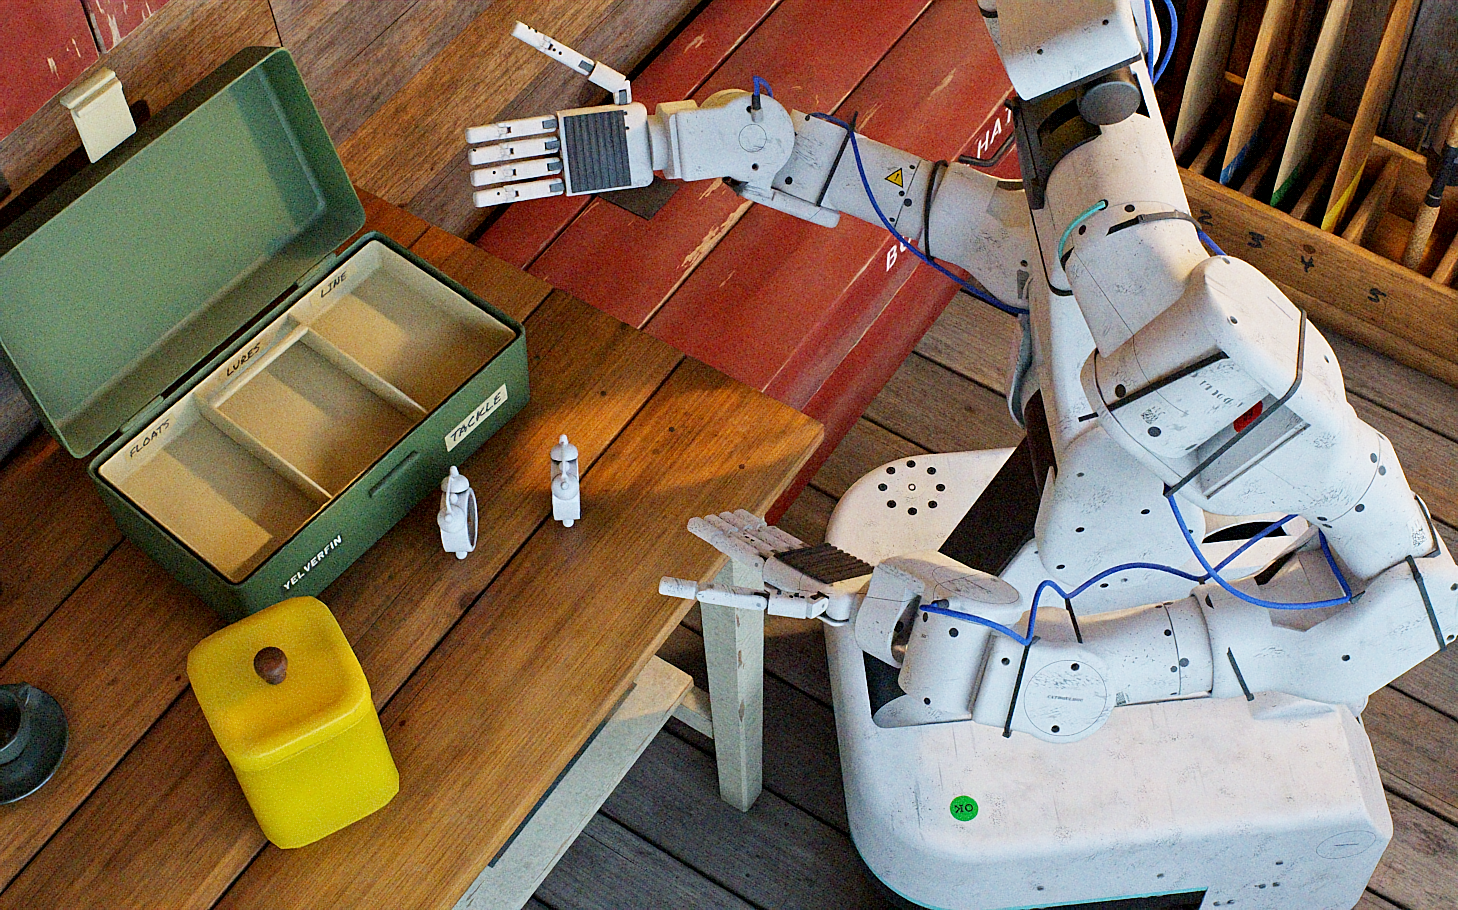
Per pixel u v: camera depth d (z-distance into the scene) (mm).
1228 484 1503
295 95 1902
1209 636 1595
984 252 1933
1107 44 1460
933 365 2939
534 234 2502
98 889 1695
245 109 1905
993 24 1750
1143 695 1612
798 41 2692
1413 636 1564
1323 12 2947
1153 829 2096
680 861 2511
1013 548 2015
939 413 2889
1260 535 1644
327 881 1695
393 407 1906
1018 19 1505
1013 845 2092
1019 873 2125
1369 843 2151
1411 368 2912
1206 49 2823
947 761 2147
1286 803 2104
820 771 2564
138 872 1703
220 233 1927
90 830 1727
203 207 1904
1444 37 2848
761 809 2535
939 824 2104
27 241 1779
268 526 1831
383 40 2214
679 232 2497
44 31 1591
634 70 2727
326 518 1796
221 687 1620
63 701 1803
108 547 1900
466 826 1722
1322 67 2745
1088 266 1511
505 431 1967
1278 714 2158
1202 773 2128
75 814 1737
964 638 1587
